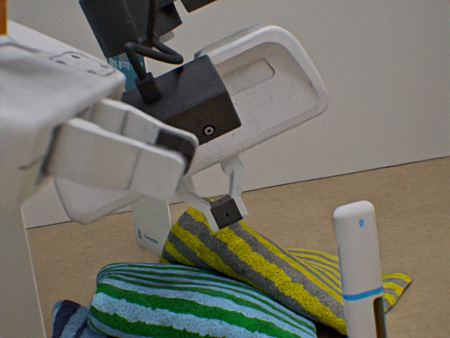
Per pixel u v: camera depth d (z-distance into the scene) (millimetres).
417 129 1310
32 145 358
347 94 1287
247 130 754
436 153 1320
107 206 754
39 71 453
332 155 1300
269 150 1286
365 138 1302
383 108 1298
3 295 628
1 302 630
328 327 834
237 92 751
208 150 754
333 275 863
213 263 835
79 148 407
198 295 763
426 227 1052
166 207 1032
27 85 410
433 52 1294
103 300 752
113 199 754
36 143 363
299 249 936
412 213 1105
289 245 1056
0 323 634
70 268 1081
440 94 1305
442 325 807
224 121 670
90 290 1004
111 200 754
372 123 1299
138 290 762
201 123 666
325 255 925
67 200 751
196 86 669
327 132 1293
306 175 1300
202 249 840
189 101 660
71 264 1094
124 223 1223
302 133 1288
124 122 484
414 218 1087
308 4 1258
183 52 1247
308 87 751
